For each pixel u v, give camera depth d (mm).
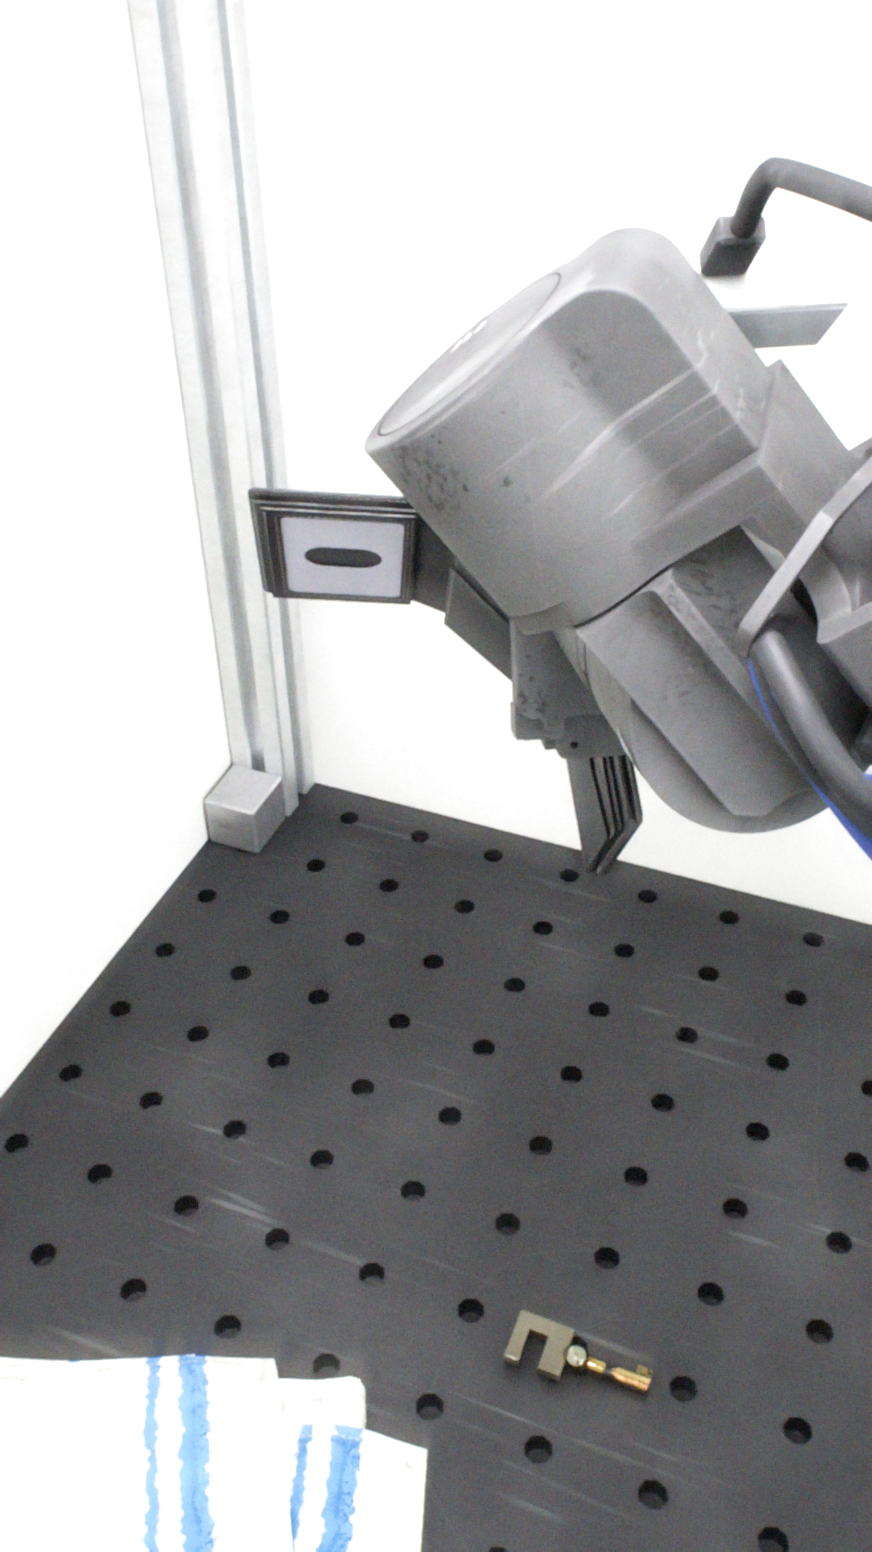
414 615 865
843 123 616
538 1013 818
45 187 642
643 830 895
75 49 639
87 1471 591
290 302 771
